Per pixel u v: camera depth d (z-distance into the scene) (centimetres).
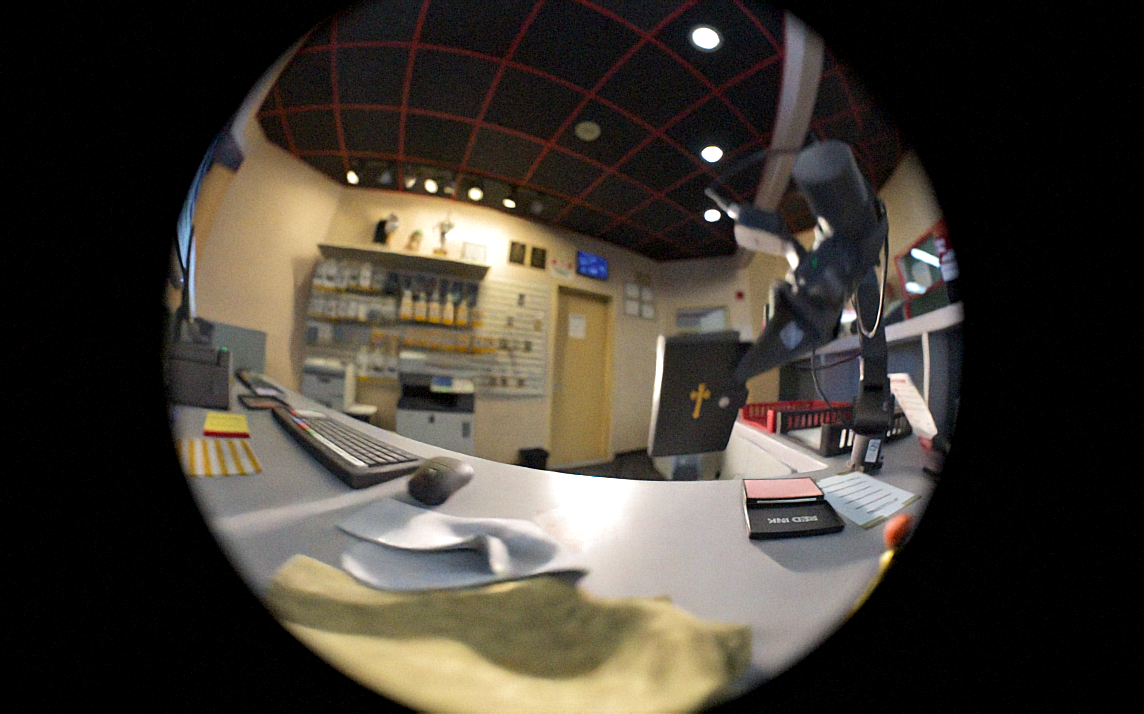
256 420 29.5
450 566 14.4
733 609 8.9
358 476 23.1
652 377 378.3
